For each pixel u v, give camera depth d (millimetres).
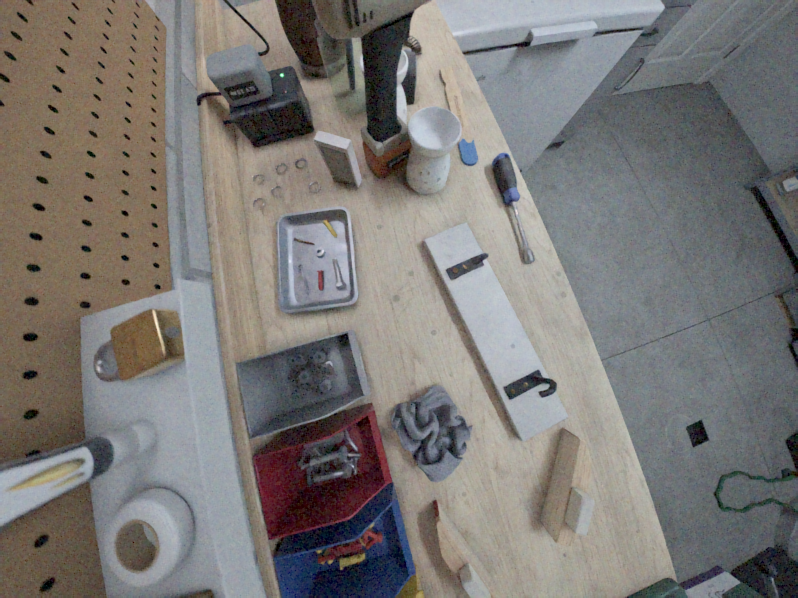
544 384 303
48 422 108
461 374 324
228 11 478
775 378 1147
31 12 134
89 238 150
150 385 126
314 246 358
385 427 310
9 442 92
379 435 275
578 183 1392
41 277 121
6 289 105
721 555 975
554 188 1384
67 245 137
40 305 117
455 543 251
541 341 332
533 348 313
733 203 1370
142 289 180
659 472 1066
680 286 1259
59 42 151
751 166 1431
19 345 105
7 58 119
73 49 160
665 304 1238
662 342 1196
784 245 1312
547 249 361
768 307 1231
